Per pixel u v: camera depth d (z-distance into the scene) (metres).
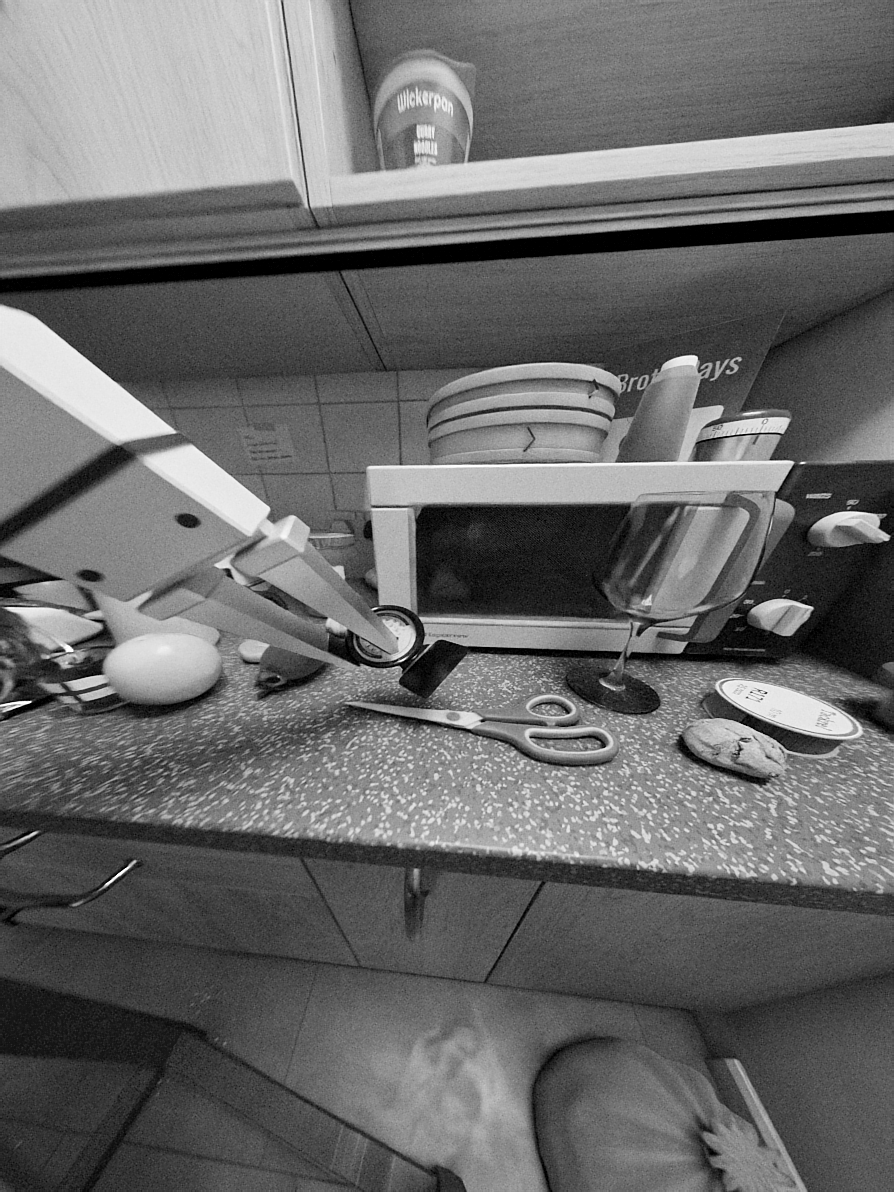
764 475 0.227
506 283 0.309
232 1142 0.417
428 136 0.238
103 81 0.197
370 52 0.269
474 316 0.362
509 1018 0.518
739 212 0.226
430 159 0.245
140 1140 0.418
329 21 0.212
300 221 0.242
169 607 0.122
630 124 0.320
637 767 0.195
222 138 0.205
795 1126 0.368
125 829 0.170
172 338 0.408
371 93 0.296
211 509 0.091
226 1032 0.504
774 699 0.227
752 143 0.199
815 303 0.340
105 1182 0.392
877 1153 0.301
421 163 0.246
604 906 0.267
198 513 0.091
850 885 0.134
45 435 0.070
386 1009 0.527
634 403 0.362
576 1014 0.521
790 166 0.203
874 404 0.327
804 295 0.327
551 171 0.212
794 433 0.403
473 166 0.214
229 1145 0.415
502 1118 0.433
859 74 0.283
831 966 0.301
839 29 0.257
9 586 0.535
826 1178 0.338
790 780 0.185
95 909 0.452
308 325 0.379
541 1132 0.397
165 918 0.444
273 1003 0.534
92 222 0.245
